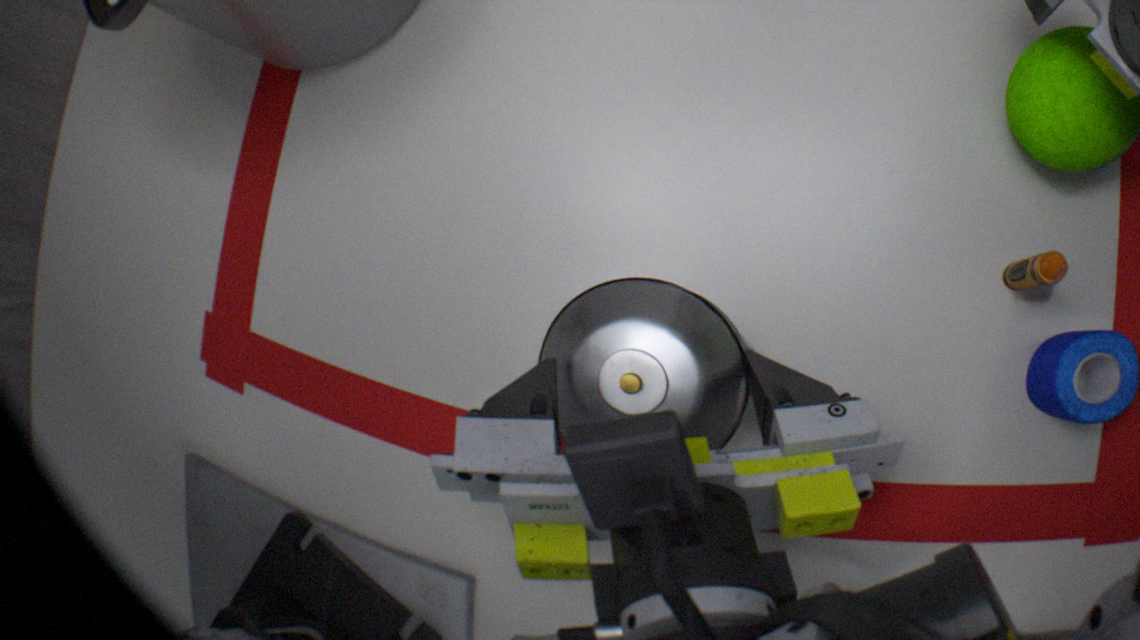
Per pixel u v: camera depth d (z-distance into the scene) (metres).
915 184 0.468
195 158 0.461
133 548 0.324
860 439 0.307
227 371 0.402
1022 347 0.428
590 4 0.512
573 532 0.262
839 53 0.500
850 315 0.437
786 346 0.430
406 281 0.438
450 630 0.333
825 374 0.424
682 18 0.508
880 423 0.411
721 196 0.465
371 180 0.462
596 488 0.206
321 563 0.334
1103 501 0.385
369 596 0.329
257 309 0.422
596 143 0.476
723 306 0.439
